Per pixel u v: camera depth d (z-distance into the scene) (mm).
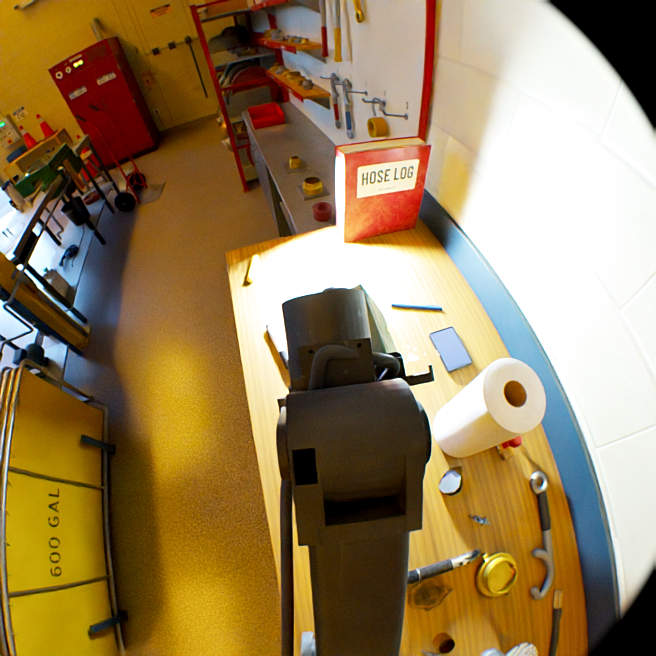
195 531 1352
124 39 2627
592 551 288
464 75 412
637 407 241
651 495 185
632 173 168
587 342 355
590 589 258
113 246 2703
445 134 590
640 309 223
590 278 321
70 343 1978
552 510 399
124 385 1869
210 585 1200
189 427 1641
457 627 350
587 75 154
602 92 148
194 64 3212
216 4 1276
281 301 805
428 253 788
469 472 501
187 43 2751
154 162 3587
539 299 472
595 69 134
